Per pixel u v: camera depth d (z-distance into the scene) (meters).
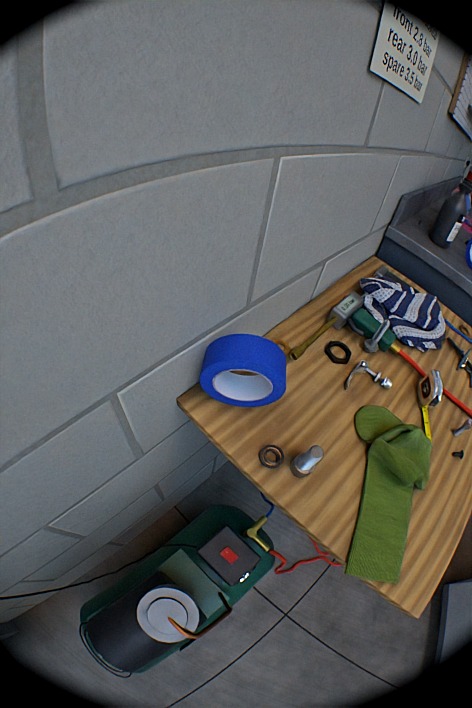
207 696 0.551
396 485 0.372
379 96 0.300
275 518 1.037
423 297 0.632
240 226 0.299
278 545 0.969
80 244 0.183
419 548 0.315
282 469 0.388
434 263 0.677
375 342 0.518
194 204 0.235
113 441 0.390
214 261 0.307
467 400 0.494
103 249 0.200
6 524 0.299
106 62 0.107
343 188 0.407
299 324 0.569
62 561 0.559
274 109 0.215
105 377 0.293
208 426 0.418
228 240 0.300
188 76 0.146
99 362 0.273
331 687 0.571
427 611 0.751
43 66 0.086
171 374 0.391
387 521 0.337
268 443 0.411
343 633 0.733
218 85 0.165
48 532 0.410
